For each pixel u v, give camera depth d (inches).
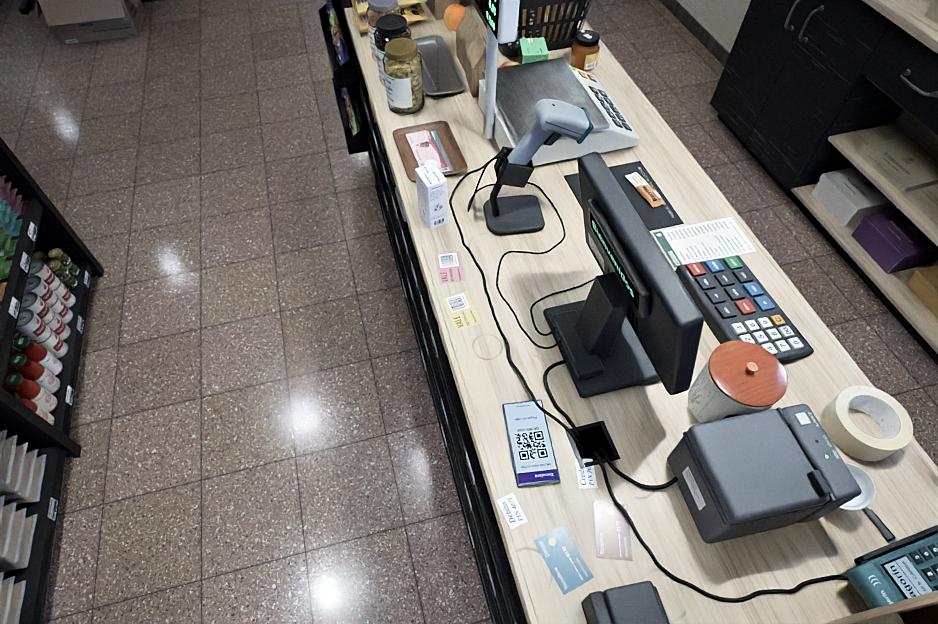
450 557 70.19
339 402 82.98
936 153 87.94
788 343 42.85
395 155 58.08
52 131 122.68
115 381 86.07
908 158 86.88
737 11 122.82
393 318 91.45
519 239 50.88
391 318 91.46
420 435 79.64
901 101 77.72
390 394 83.51
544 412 40.38
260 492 75.57
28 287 81.33
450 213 53.02
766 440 33.75
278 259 99.48
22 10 151.70
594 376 41.65
